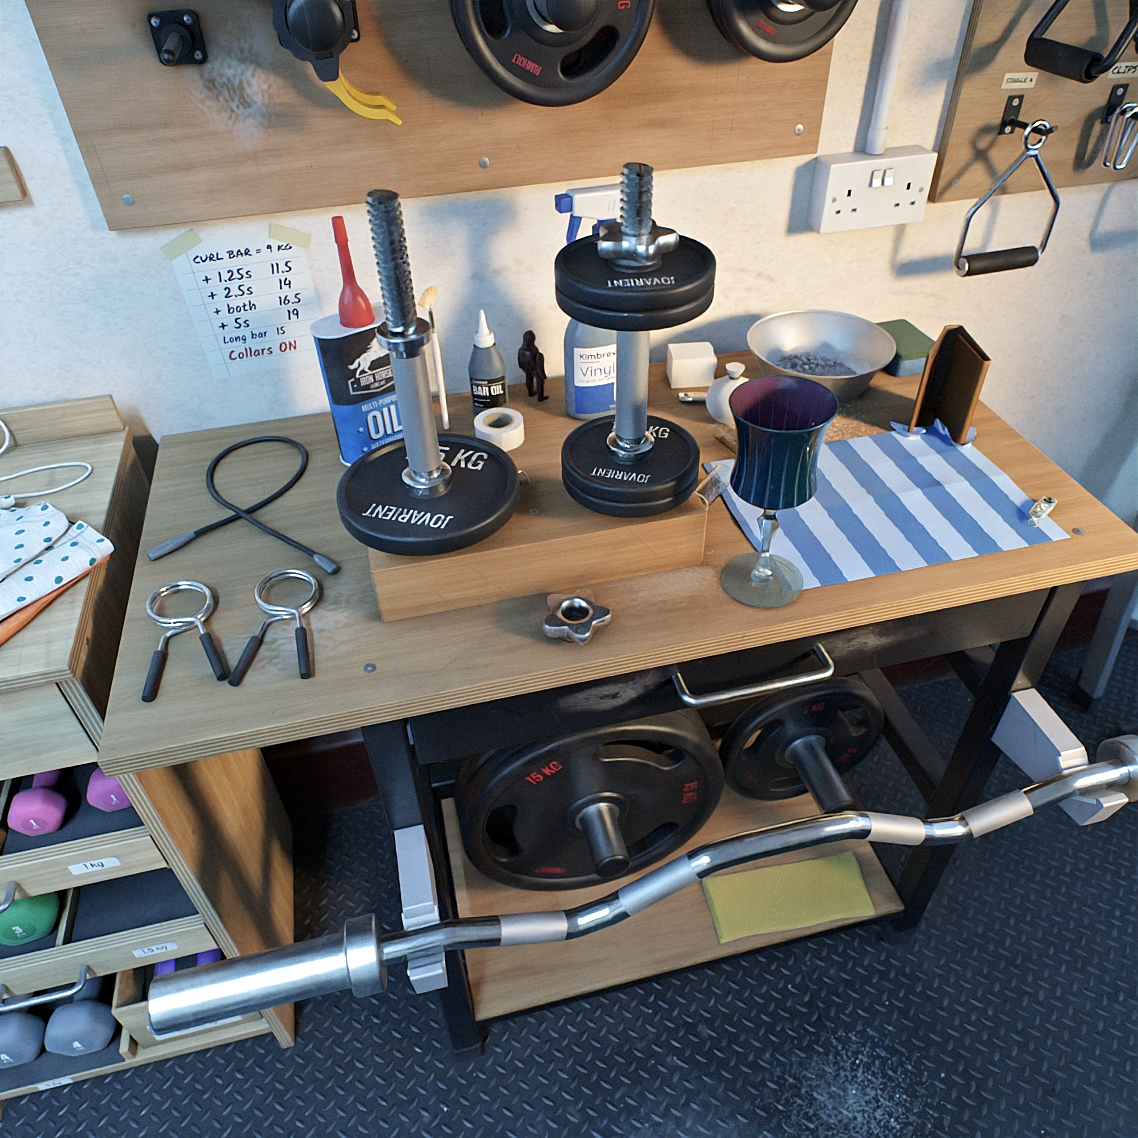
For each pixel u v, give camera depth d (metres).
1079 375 1.448
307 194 0.976
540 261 1.107
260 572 0.887
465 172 1.000
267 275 1.037
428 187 1.001
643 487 0.775
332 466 1.025
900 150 1.109
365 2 0.875
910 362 1.128
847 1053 1.325
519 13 0.847
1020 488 0.955
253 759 1.426
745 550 0.891
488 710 0.828
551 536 0.814
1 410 1.016
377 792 1.663
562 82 0.896
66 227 0.956
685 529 0.841
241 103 0.905
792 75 1.017
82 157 0.903
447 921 0.837
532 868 1.287
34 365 1.042
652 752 1.213
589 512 0.840
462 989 1.182
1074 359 1.423
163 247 0.991
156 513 0.966
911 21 1.027
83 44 0.843
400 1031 1.368
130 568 0.994
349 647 0.804
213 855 1.113
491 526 0.754
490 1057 1.336
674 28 0.956
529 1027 1.367
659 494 0.781
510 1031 1.363
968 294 1.293
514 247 1.088
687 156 1.048
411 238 1.051
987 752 1.106
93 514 0.935
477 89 0.949
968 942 1.447
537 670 0.776
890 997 1.385
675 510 0.838
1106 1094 1.274
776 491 0.739
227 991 0.783
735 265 1.174
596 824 1.193
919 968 1.417
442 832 1.508
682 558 0.865
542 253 1.101
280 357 1.105
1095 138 1.160
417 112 0.949
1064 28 1.057
